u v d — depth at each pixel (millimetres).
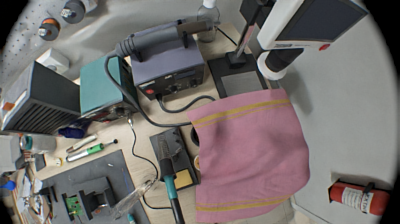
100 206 272
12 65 160
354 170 364
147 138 316
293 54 135
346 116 376
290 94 686
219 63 333
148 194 295
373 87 226
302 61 511
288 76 646
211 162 294
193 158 310
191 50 244
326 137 513
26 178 280
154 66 238
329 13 64
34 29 144
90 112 229
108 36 320
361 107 296
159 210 289
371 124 265
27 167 291
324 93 458
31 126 184
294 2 62
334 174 490
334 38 101
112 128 319
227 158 302
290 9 69
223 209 281
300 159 308
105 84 238
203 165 291
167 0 287
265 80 343
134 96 302
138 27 341
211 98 325
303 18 74
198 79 297
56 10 149
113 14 261
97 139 314
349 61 288
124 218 280
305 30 90
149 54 242
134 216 282
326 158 536
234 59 308
